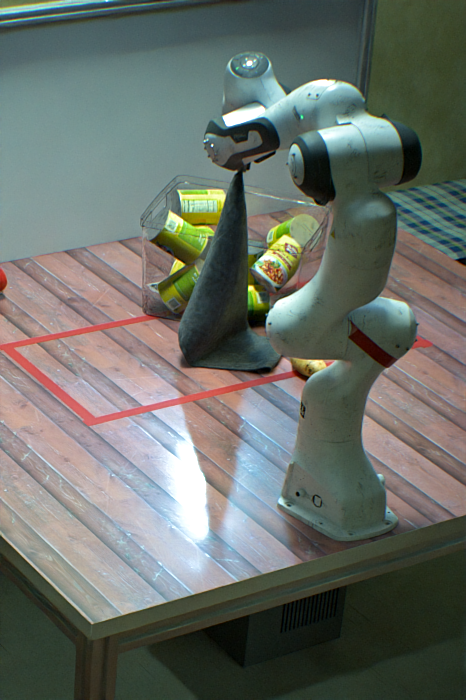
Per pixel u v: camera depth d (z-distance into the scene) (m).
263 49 4.493
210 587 3.316
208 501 3.556
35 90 4.236
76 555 3.381
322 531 3.480
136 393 3.898
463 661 4.036
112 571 3.344
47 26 4.175
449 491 3.629
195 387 3.932
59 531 3.445
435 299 4.353
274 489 3.604
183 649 4.030
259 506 3.550
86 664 3.280
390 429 3.823
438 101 5.572
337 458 3.481
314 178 3.172
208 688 3.918
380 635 4.104
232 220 3.905
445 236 5.276
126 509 3.519
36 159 4.321
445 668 4.012
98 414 3.816
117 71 4.320
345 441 3.478
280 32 4.495
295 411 3.866
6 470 3.616
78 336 4.103
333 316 3.323
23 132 4.271
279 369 4.018
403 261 4.524
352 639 4.087
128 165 4.455
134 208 4.520
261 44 4.483
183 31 4.358
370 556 3.479
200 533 3.462
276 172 4.683
